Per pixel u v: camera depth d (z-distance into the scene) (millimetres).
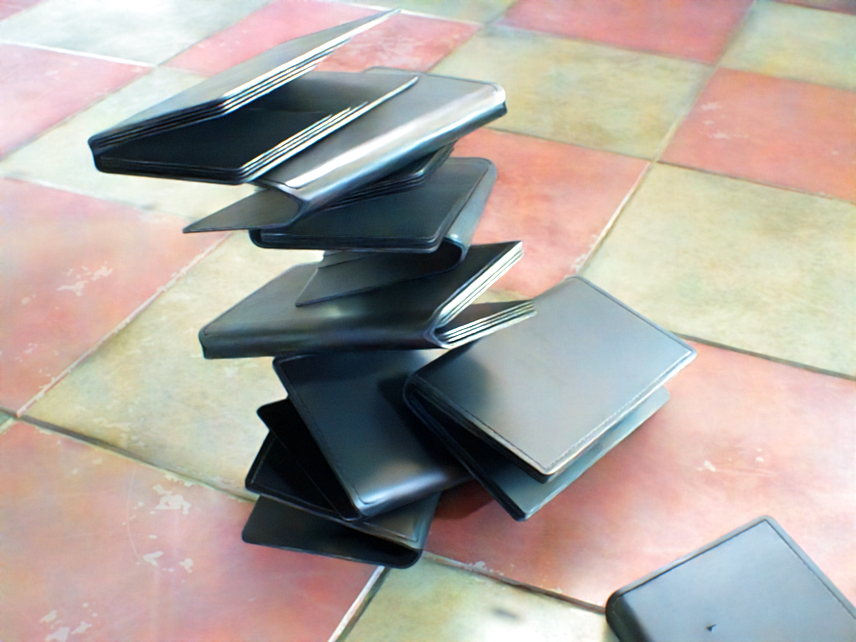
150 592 455
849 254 687
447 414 481
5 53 947
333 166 422
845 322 625
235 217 449
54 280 648
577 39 981
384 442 477
